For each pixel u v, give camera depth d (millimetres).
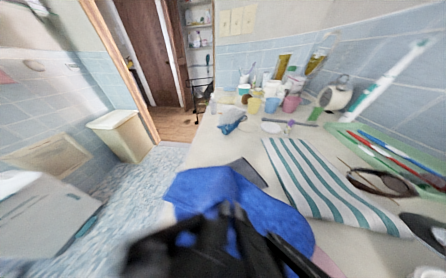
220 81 947
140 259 61
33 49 885
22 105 848
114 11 1949
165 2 1562
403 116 360
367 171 281
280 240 79
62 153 1011
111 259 816
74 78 1055
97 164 1253
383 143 350
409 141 348
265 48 769
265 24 710
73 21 928
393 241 208
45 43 931
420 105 340
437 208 244
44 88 918
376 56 430
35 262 870
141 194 1124
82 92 1103
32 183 710
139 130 1367
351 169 280
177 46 1892
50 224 793
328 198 229
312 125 442
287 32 715
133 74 2572
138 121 1343
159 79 2481
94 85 1185
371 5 481
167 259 70
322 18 669
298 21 685
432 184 267
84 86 1115
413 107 348
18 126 840
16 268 868
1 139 800
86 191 1192
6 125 809
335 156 334
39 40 910
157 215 974
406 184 245
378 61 423
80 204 909
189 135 1833
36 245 763
